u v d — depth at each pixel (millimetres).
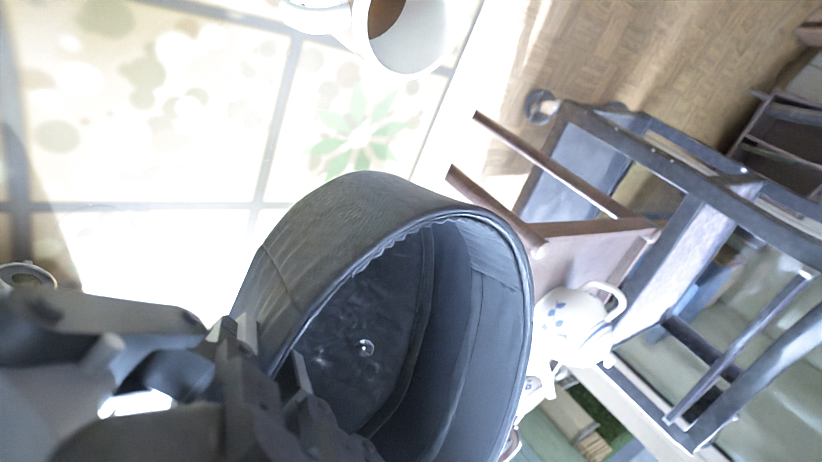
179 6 291
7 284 294
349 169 456
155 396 487
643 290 1341
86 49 275
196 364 121
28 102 276
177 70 314
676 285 1608
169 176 356
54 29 263
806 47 2886
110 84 294
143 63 298
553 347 780
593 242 801
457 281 250
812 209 1440
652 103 2149
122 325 91
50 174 304
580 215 1949
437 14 323
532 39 1445
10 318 70
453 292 255
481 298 234
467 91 484
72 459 61
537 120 1574
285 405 148
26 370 73
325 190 210
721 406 1192
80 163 311
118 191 339
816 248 1009
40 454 66
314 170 432
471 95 491
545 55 1524
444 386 260
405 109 452
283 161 407
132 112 312
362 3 261
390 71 298
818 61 2890
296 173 423
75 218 331
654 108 2190
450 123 498
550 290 820
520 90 1557
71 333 75
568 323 761
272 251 197
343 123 420
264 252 203
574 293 795
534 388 955
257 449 77
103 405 101
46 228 323
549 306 795
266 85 358
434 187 546
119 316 93
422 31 333
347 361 291
